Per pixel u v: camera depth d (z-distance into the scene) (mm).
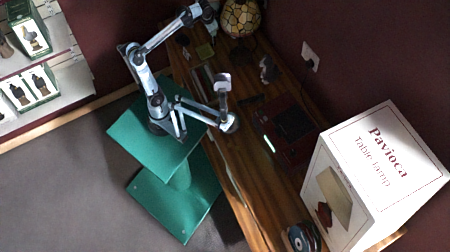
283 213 1319
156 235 2077
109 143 2438
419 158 953
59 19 1930
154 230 2093
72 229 2126
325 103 1527
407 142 981
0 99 1884
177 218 2110
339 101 1417
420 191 904
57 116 2489
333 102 1463
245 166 1431
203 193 2185
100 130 2500
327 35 1332
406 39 979
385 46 1067
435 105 966
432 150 1036
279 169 1416
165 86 1859
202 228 2082
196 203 2153
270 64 1559
